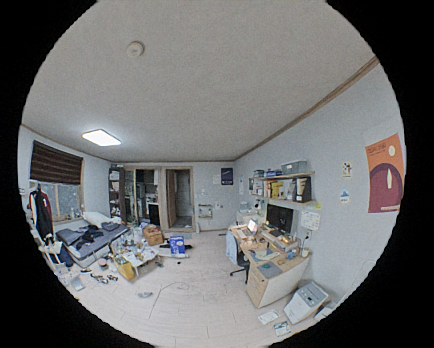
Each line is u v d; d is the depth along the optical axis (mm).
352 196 329
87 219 1280
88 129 829
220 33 280
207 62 461
